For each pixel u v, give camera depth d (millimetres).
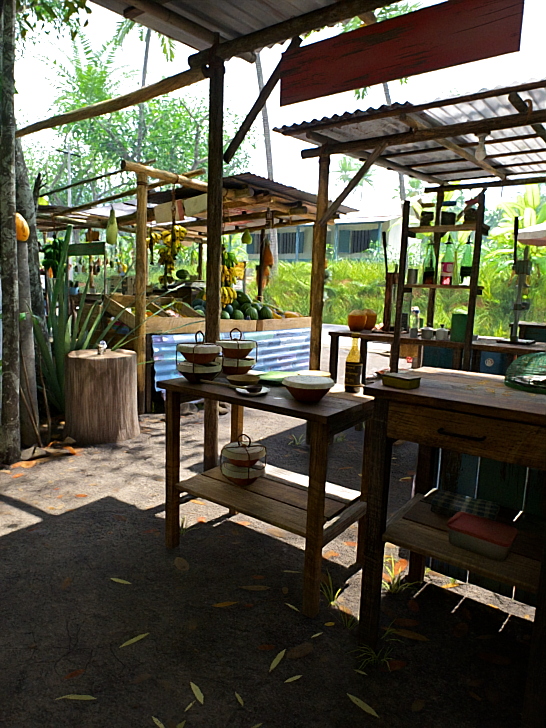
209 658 1497
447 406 1298
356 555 2054
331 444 3625
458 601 1819
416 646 1579
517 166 4526
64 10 13355
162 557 2046
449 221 2982
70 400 3487
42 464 3043
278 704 1340
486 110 2892
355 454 3434
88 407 3438
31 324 3331
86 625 1624
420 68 1837
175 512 2099
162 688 1380
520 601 1735
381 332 3473
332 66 2047
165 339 4406
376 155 3044
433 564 1914
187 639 1575
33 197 3942
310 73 2111
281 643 1572
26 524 2285
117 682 1395
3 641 1539
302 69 2132
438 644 1591
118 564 1984
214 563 2015
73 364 3411
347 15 1982
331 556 2099
